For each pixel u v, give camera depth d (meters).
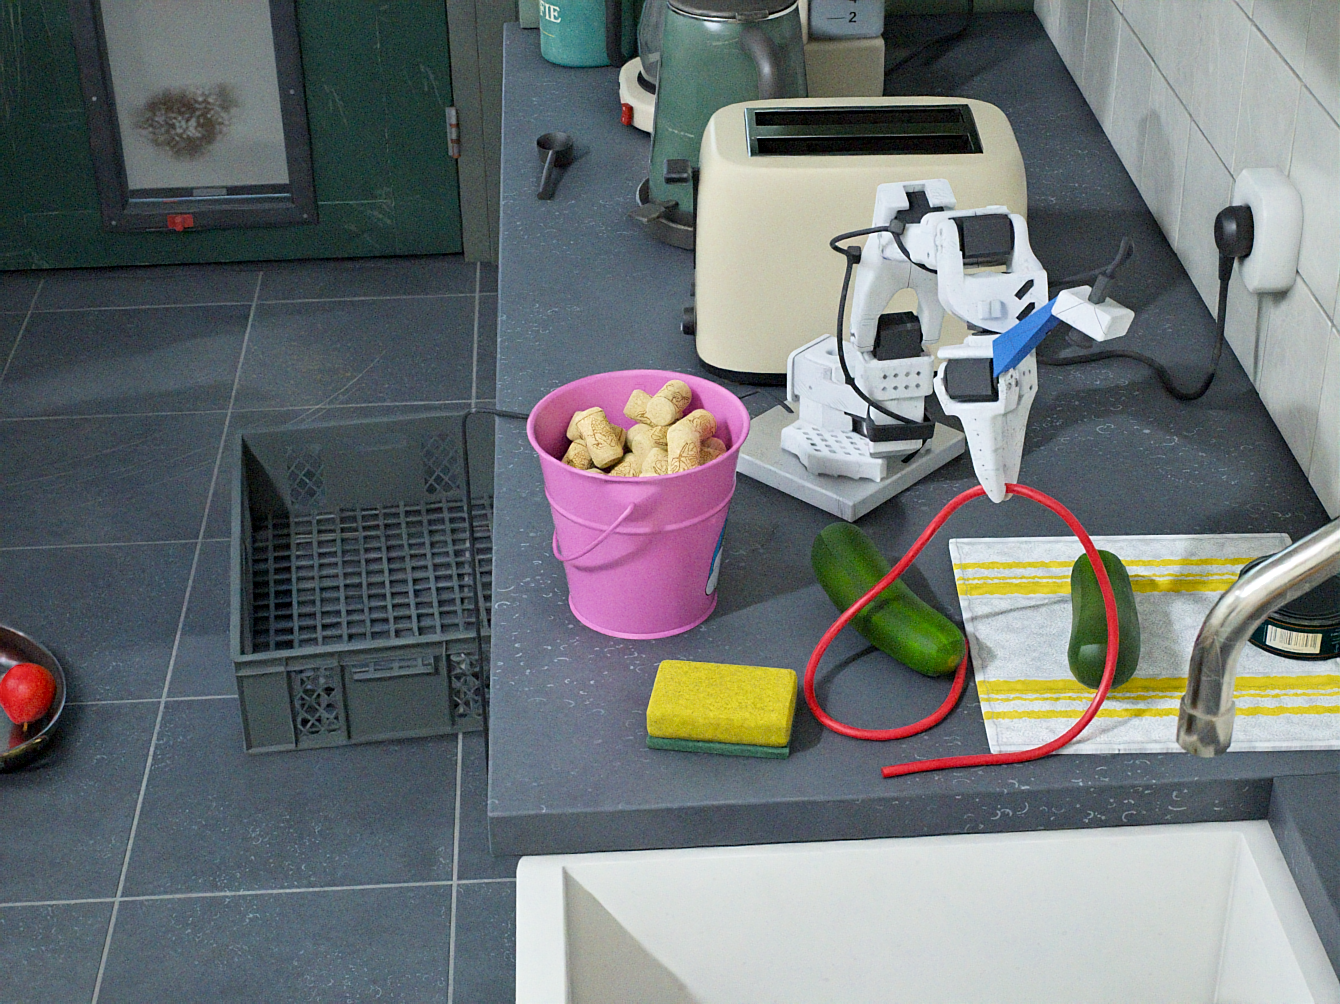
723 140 1.782
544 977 1.297
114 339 3.919
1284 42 1.698
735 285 1.780
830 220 1.746
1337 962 1.281
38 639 3.135
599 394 1.555
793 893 1.404
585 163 2.232
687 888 1.397
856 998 1.454
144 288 4.092
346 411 3.685
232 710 2.987
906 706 1.455
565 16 2.433
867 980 1.446
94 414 3.689
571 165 2.228
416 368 3.810
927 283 1.564
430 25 3.927
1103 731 1.423
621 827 1.379
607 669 1.495
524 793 1.384
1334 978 1.287
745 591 1.572
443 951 2.583
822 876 1.398
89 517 3.412
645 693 1.471
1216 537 1.616
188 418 3.672
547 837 1.379
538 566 1.604
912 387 1.614
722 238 1.765
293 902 2.659
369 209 4.100
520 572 1.598
